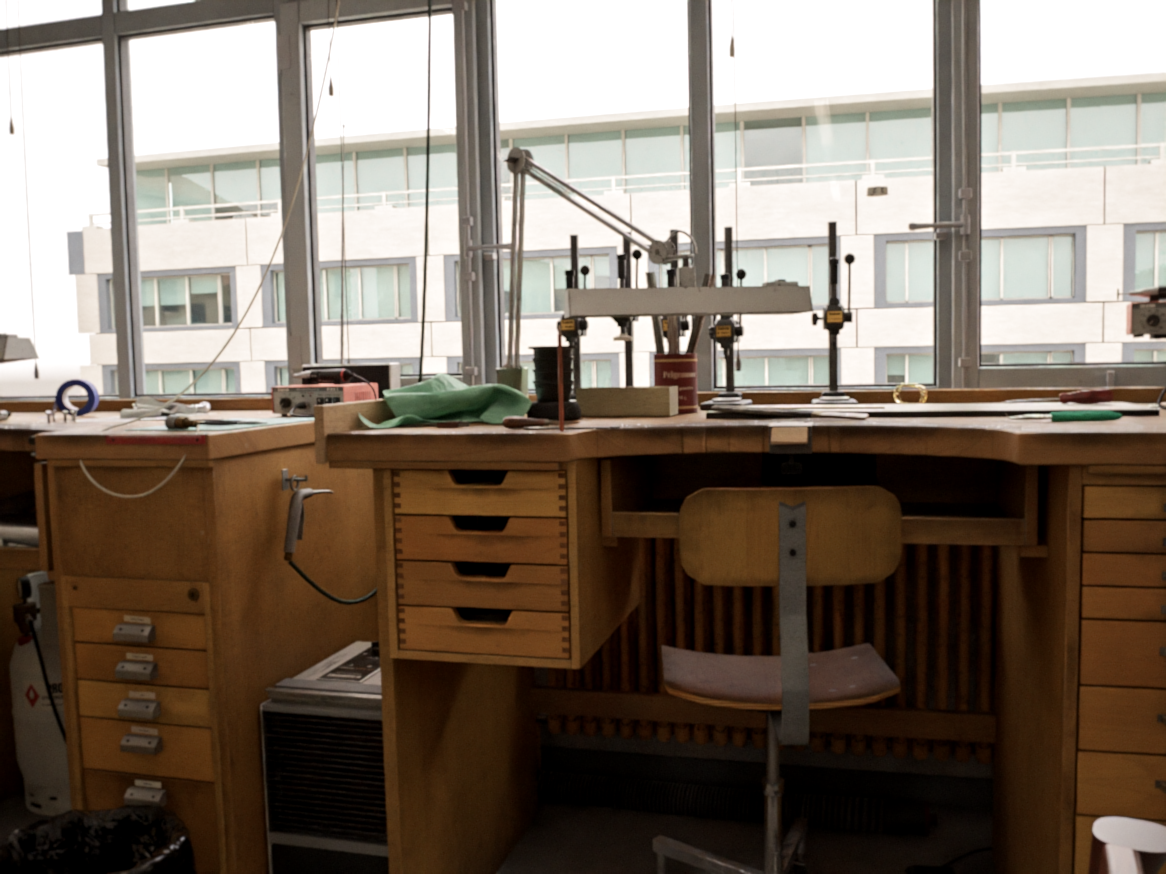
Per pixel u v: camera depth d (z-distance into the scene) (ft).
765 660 6.292
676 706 7.636
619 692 7.768
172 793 6.015
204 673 5.890
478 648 5.442
